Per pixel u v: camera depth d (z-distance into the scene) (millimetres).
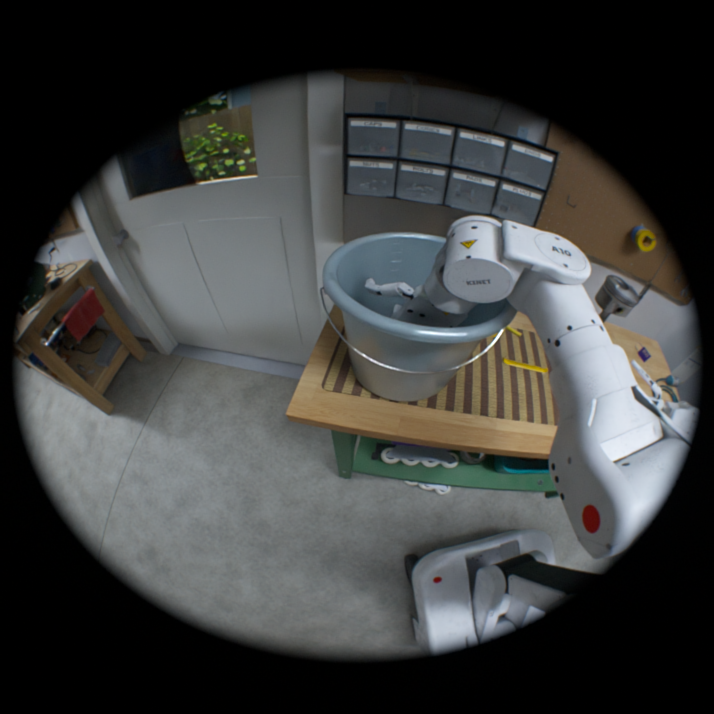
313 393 596
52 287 824
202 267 1126
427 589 680
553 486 1029
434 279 343
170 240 996
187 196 800
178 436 1371
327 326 710
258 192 783
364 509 1198
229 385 1583
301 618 824
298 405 578
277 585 935
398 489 1259
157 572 869
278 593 907
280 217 868
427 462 1080
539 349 680
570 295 242
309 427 1447
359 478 1292
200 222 906
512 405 579
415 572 800
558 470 217
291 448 1375
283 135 587
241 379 1610
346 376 618
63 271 930
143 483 1178
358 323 411
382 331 354
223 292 1245
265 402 1526
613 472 144
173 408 1473
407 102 399
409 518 1170
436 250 506
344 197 685
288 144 616
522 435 540
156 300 1391
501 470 1033
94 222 801
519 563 591
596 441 176
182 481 1219
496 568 601
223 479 1251
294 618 821
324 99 408
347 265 472
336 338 687
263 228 912
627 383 190
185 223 916
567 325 237
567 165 410
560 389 243
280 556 1034
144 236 979
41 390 1453
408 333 342
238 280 1163
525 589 447
